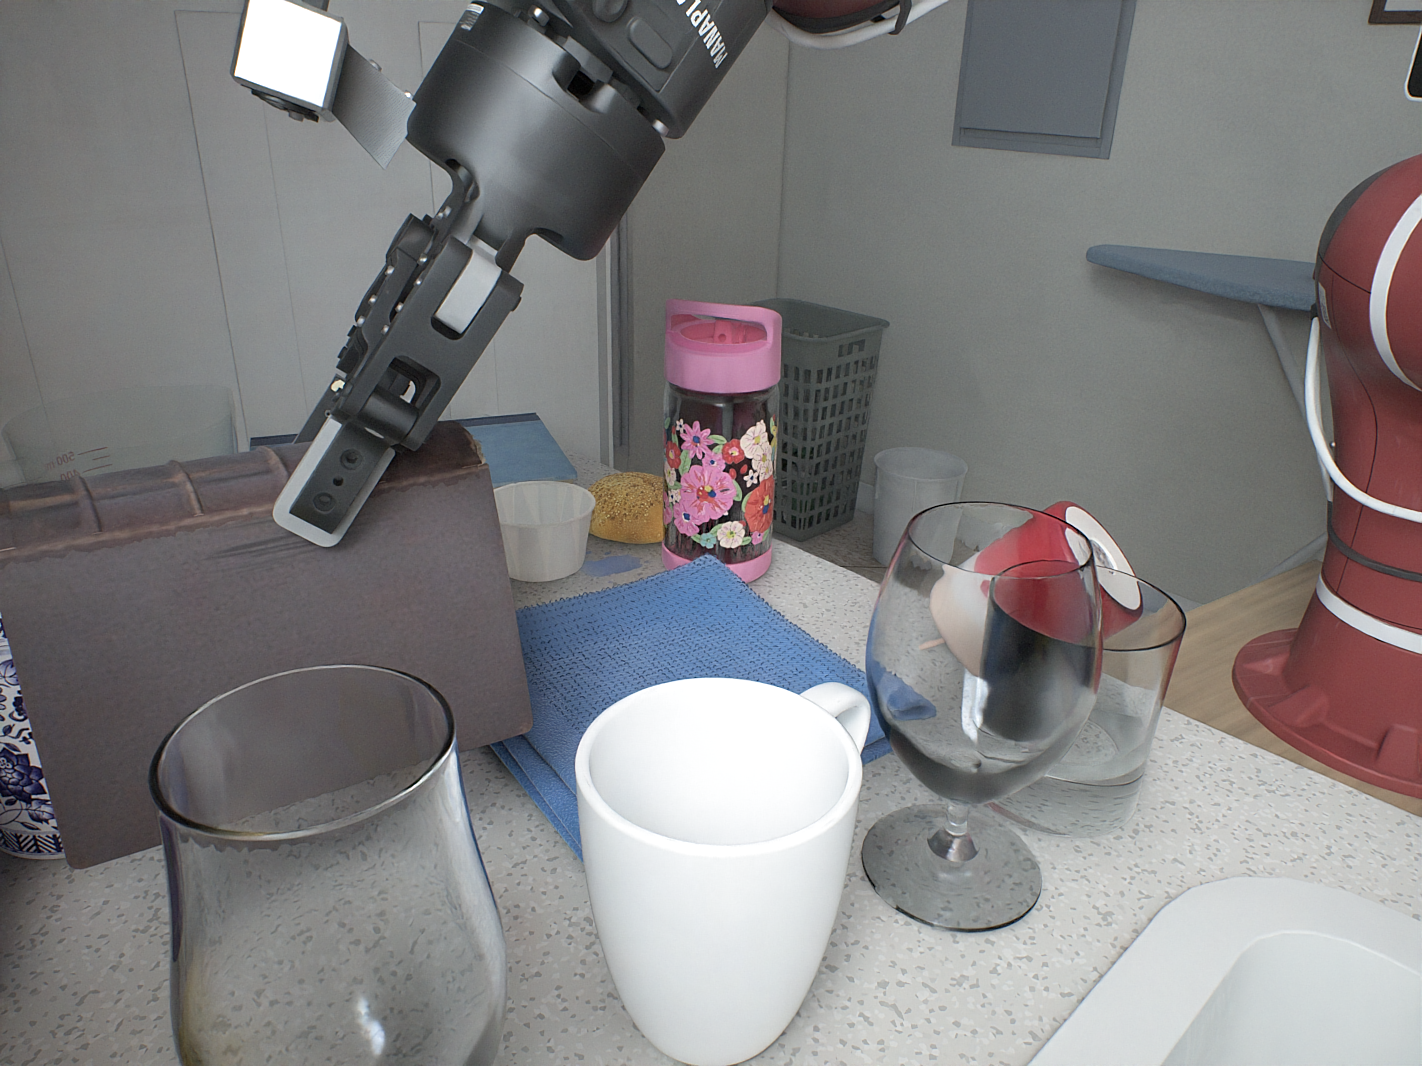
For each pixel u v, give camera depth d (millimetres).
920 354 2792
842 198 2833
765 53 2763
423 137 314
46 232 677
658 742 358
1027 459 2647
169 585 313
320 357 834
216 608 320
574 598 572
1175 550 2432
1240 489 2287
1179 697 748
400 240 323
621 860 293
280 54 276
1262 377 2190
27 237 671
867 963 380
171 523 312
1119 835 447
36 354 695
